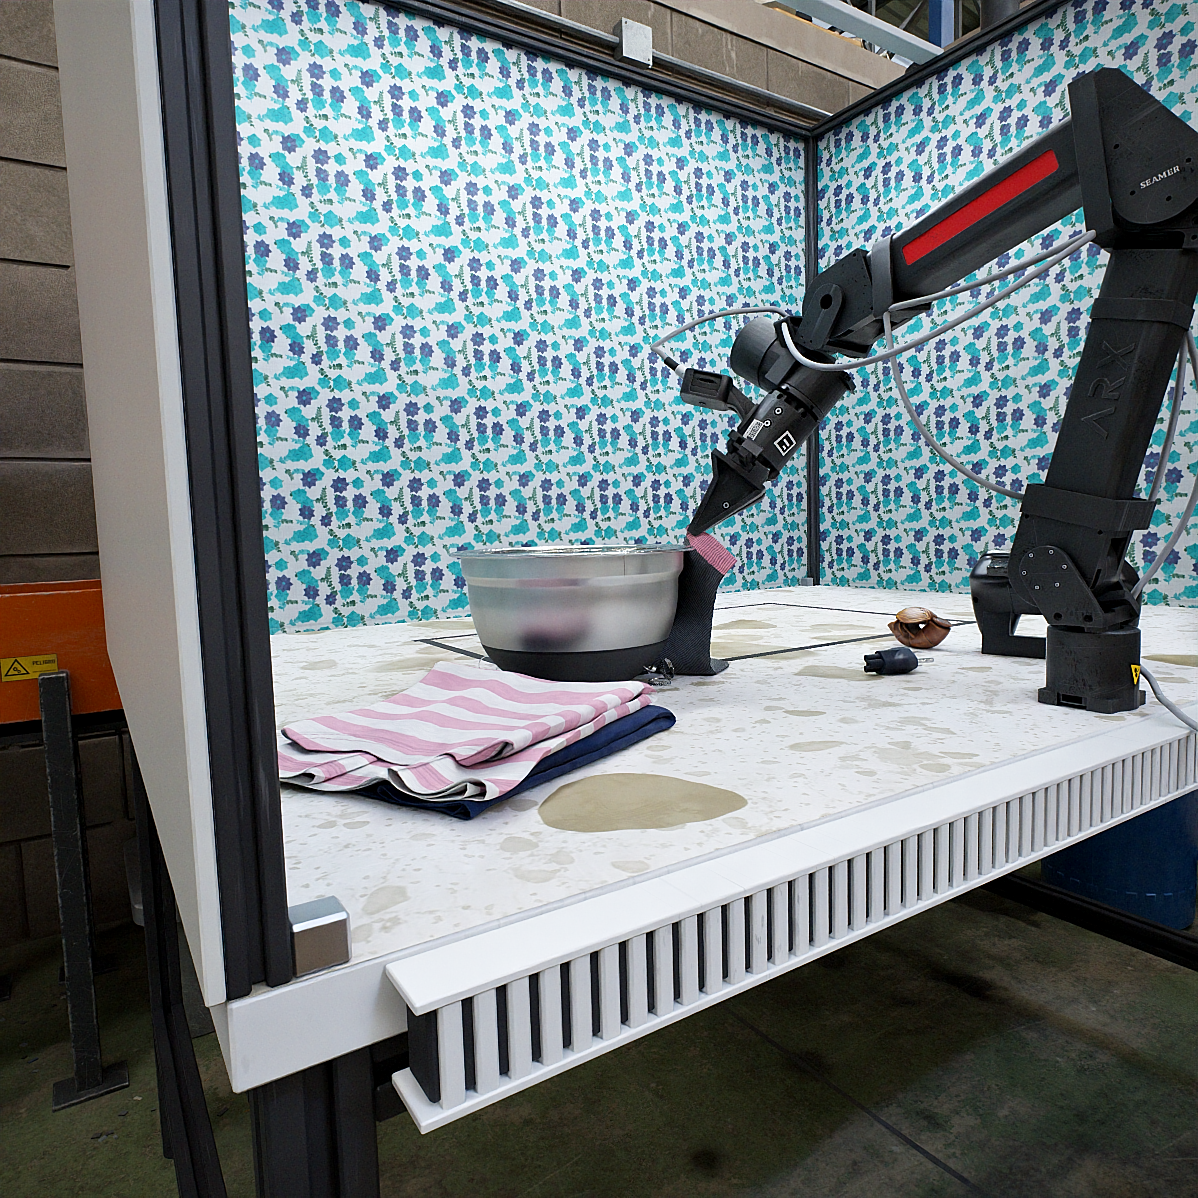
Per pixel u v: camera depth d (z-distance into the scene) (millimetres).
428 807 422
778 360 768
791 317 768
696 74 2526
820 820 400
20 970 1620
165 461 238
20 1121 1198
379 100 1228
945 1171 1057
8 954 1684
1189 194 514
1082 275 1280
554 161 1393
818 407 757
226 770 251
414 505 1294
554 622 676
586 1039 294
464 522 1342
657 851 364
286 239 1169
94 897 1797
